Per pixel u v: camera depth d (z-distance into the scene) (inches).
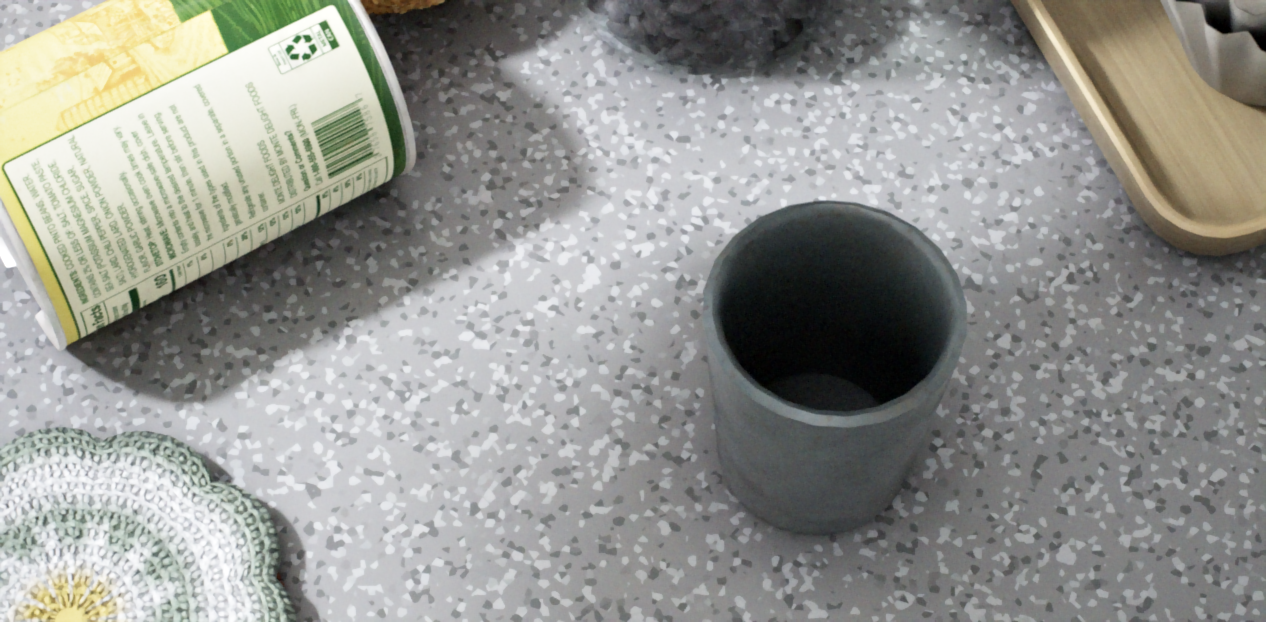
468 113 24.92
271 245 24.02
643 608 21.96
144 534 21.89
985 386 23.25
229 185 21.97
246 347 23.38
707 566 22.19
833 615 21.94
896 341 21.98
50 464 22.27
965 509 22.54
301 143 22.17
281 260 23.93
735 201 24.37
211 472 22.64
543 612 21.92
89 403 23.02
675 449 22.84
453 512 22.46
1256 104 24.87
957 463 22.80
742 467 21.58
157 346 23.37
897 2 25.79
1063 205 24.40
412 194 24.37
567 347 23.43
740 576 22.14
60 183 21.27
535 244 24.06
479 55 25.33
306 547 22.24
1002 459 22.83
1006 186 24.52
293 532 22.32
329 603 21.94
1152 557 22.29
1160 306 23.77
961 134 24.86
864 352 22.50
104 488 22.11
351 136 22.43
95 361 23.27
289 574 22.09
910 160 24.67
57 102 21.44
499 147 24.69
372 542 22.28
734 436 21.14
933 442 22.92
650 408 23.08
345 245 24.03
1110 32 25.42
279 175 22.22
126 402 23.03
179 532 21.88
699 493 22.60
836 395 22.91
